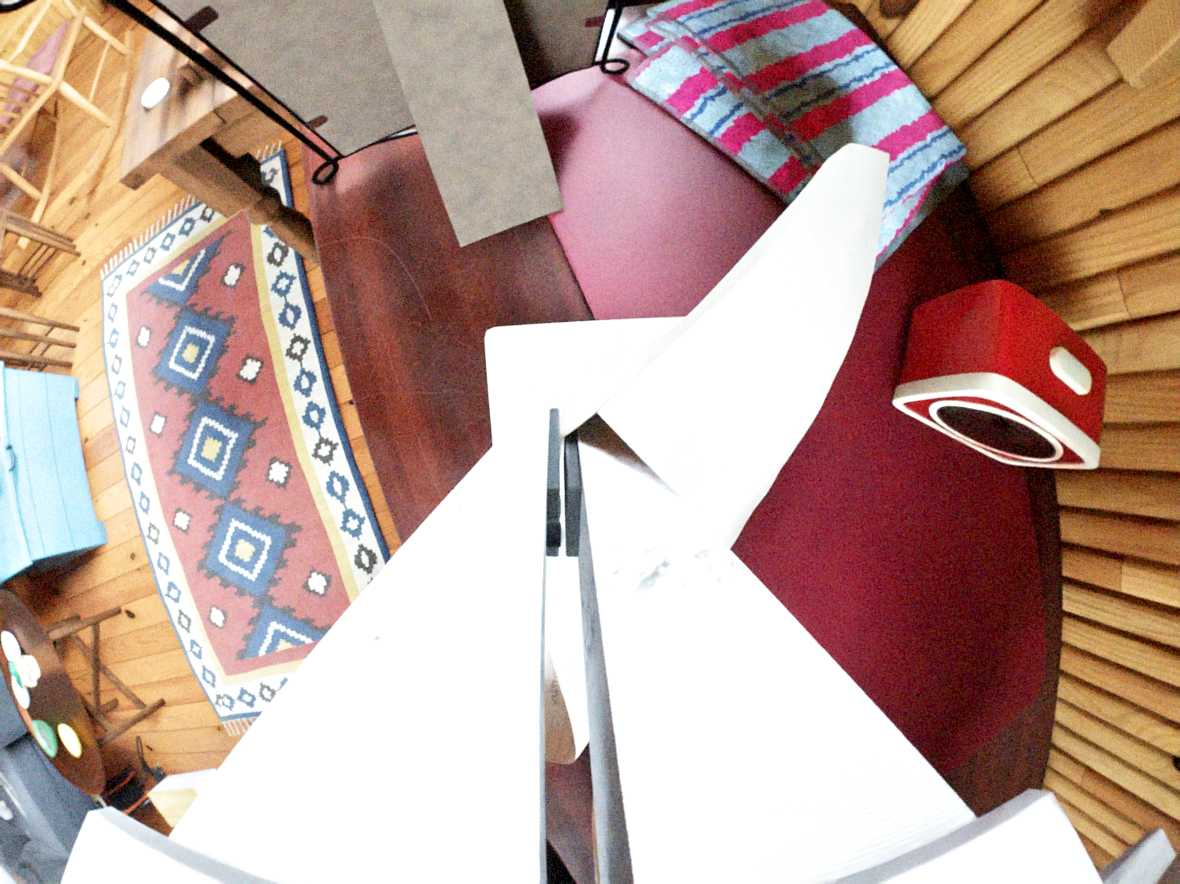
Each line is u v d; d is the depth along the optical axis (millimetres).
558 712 216
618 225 233
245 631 992
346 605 1007
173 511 978
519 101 159
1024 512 249
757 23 218
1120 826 142
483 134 168
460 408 233
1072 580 254
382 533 1015
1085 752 216
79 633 952
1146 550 173
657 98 230
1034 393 157
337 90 146
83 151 924
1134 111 96
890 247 236
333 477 1003
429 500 232
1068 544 256
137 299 961
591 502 59
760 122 227
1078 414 159
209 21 71
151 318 966
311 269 999
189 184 363
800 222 115
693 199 235
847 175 131
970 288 180
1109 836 152
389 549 1021
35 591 934
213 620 985
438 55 126
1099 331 190
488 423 234
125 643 968
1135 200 128
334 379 1006
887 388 242
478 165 184
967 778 254
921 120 224
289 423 996
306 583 1001
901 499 243
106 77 914
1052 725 260
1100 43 90
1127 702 180
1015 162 203
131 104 268
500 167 189
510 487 62
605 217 233
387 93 167
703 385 147
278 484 996
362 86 152
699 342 126
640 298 234
